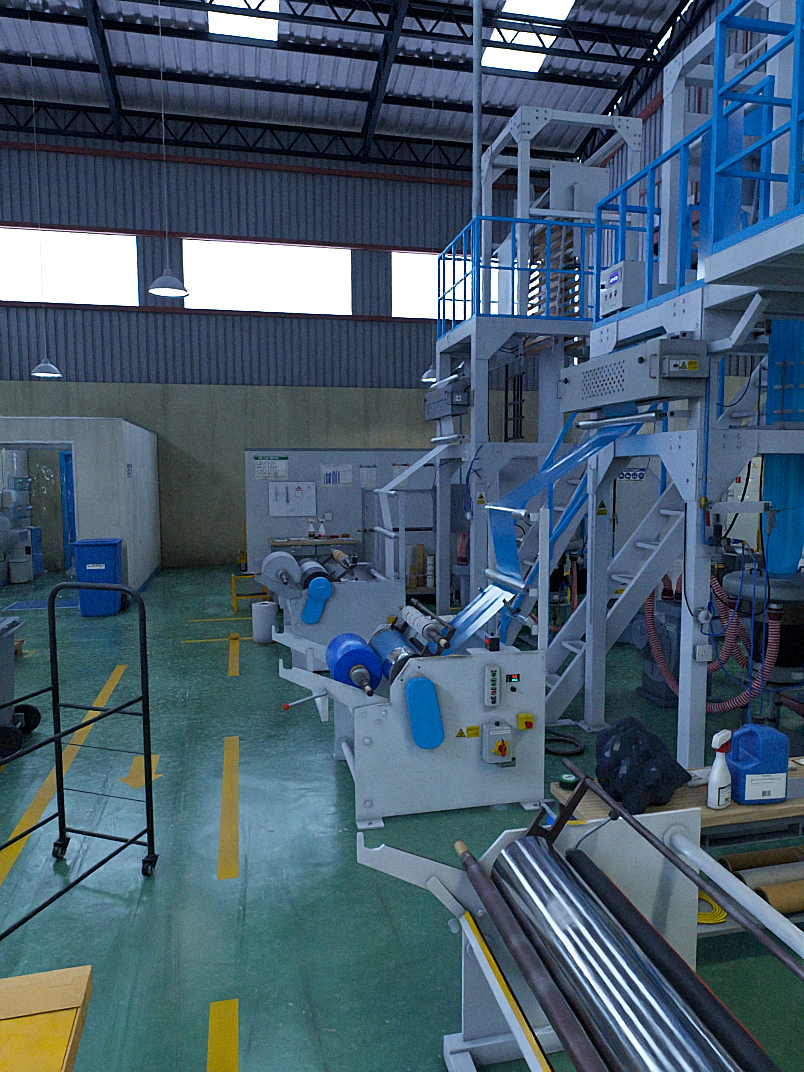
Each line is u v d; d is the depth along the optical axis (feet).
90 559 28.467
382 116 43.022
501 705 12.233
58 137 40.539
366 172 44.006
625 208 14.331
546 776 13.648
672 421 22.242
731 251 9.684
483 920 6.972
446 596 25.161
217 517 43.837
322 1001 7.894
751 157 15.109
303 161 43.471
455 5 34.736
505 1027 7.128
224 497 43.822
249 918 9.363
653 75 37.717
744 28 9.982
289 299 43.977
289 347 44.253
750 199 15.201
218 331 43.278
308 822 11.907
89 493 30.047
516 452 21.243
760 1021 7.581
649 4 35.948
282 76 39.361
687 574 12.462
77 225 40.826
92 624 27.364
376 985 8.135
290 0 34.073
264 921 9.299
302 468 30.942
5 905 9.667
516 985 7.113
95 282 41.562
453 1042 7.029
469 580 24.037
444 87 40.779
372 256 44.851
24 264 40.691
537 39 37.647
